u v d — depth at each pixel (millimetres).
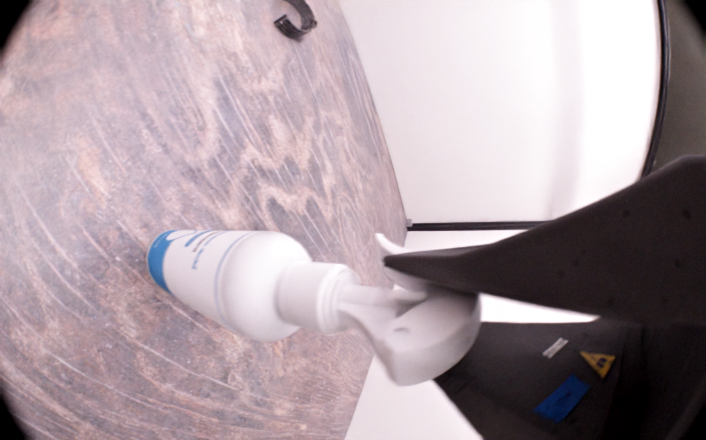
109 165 92
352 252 402
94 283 81
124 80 88
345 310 62
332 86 345
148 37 93
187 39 125
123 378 83
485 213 628
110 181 94
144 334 108
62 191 62
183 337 137
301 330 271
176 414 110
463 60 378
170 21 104
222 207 181
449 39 357
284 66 241
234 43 171
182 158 144
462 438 285
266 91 220
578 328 51
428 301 54
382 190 545
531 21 259
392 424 351
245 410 174
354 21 383
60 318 53
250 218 210
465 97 434
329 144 340
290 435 223
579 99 316
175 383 119
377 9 352
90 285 78
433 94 456
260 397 196
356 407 399
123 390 79
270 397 208
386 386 420
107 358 77
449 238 675
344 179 381
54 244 57
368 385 432
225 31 157
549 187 491
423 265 54
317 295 63
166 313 127
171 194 138
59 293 56
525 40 294
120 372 82
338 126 364
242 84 190
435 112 484
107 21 56
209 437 128
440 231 709
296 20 250
